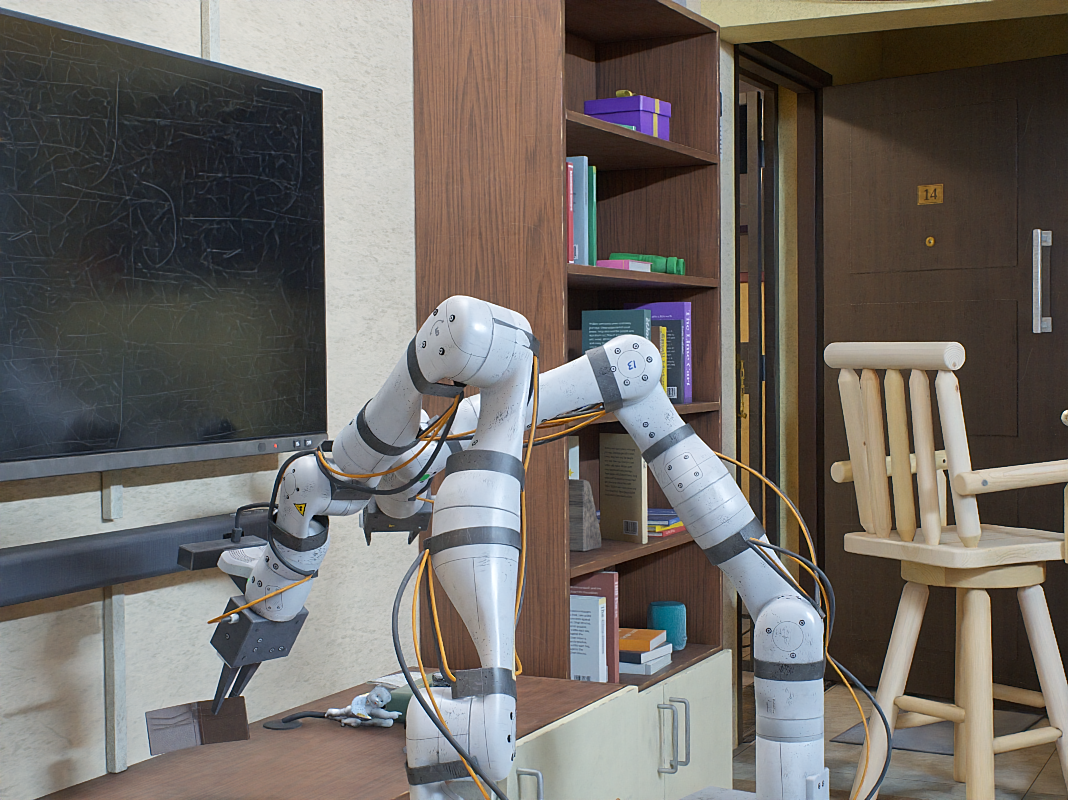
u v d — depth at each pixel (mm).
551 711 2643
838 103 5487
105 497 2264
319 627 2763
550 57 2911
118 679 2275
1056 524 5004
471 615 1680
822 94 5573
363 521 2467
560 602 2939
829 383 5545
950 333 5226
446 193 3009
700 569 3703
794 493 5713
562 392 2242
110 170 2133
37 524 2156
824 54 5513
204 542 2105
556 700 2725
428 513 2420
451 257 3009
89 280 2098
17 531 2123
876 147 5390
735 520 2252
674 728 3267
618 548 3242
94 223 2106
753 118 5650
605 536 3411
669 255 3709
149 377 2206
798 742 2226
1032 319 5037
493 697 1638
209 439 2325
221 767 2304
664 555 3738
